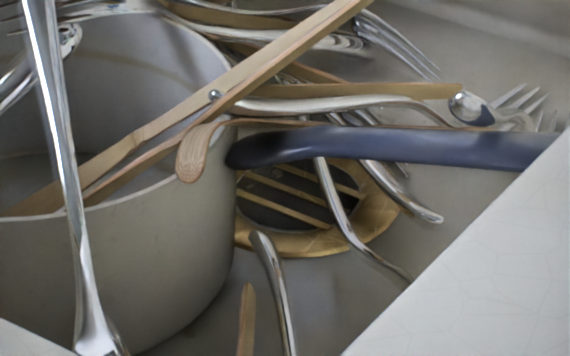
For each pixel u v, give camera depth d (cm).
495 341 24.8
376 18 67.9
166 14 59.5
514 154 50.2
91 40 60.8
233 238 56.7
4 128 62.4
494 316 25.3
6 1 71.7
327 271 57.7
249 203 61.1
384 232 59.6
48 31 49.2
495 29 72.0
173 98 60.3
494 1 71.9
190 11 65.0
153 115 61.4
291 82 64.5
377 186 59.4
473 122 48.1
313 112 55.8
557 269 26.3
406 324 25.2
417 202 57.6
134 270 51.3
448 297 25.7
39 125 62.8
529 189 28.2
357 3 49.2
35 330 51.3
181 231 52.0
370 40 69.3
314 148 51.8
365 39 69.4
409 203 57.4
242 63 54.2
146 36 59.8
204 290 54.7
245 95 51.7
